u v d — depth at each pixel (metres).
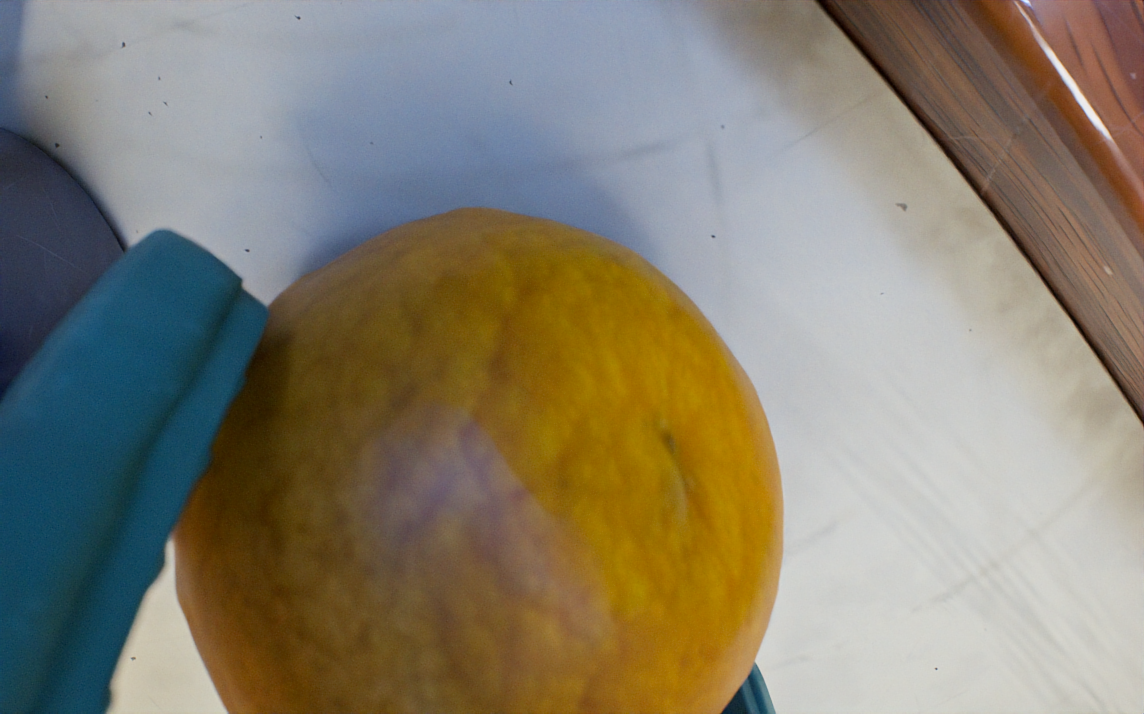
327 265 0.072
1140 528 0.120
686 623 0.054
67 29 0.099
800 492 0.119
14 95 0.103
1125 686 0.133
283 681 0.050
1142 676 0.132
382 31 0.098
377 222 0.107
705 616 0.056
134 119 0.104
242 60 0.100
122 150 0.105
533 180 0.104
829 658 0.131
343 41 0.099
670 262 0.108
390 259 0.063
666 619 0.053
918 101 0.095
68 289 0.093
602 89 0.100
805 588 0.126
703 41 0.097
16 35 0.100
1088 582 0.124
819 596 0.126
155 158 0.105
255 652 0.051
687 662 0.055
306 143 0.104
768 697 0.088
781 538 0.069
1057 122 0.069
